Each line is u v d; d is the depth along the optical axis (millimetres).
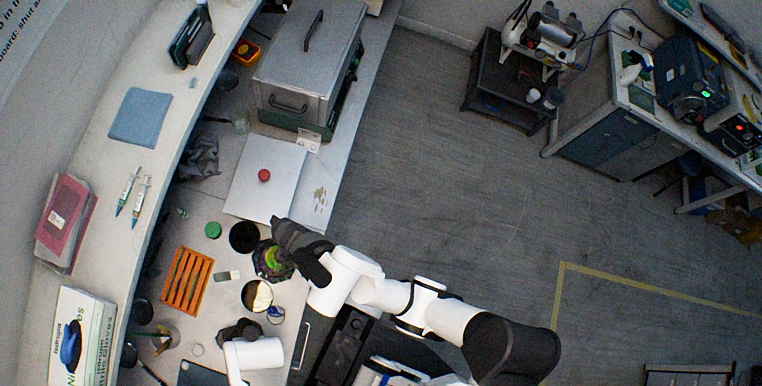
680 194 2709
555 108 2160
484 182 2249
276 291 1015
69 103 587
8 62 365
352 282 696
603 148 2166
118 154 685
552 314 2140
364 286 774
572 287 2220
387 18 1348
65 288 531
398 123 2210
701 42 1592
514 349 607
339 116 1162
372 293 759
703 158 2804
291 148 1031
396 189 2103
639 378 2182
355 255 708
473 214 2178
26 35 387
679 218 2637
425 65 2367
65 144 612
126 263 639
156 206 681
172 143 726
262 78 889
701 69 1502
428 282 869
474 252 2120
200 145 1039
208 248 994
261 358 710
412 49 2378
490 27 2255
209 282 971
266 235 1048
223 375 901
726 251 2738
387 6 1365
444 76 2380
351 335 1644
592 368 2115
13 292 486
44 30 429
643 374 2197
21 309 514
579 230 2338
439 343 1940
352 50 1080
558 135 2387
